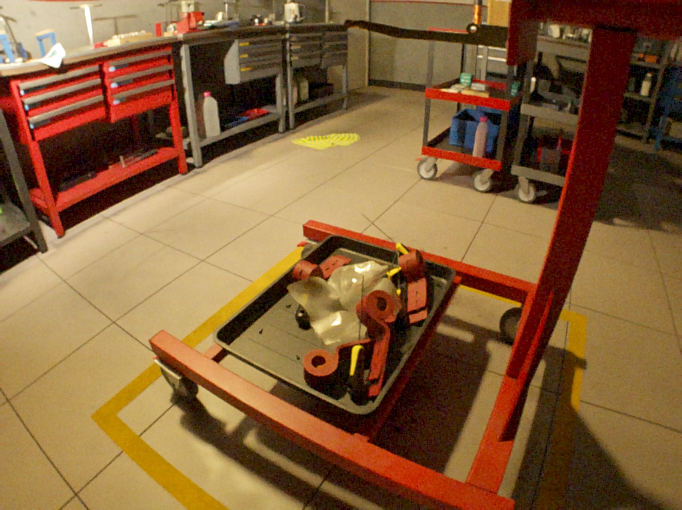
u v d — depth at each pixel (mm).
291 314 984
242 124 2758
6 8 1522
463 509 542
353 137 2945
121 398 947
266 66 2705
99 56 1597
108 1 1938
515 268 1491
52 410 877
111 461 780
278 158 2588
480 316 1257
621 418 866
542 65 2260
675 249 1613
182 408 942
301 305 970
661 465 737
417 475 601
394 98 4478
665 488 692
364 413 689
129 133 2457
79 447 795
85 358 1060
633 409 884
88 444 807
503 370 1056
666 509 657
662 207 2051
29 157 1846
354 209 1924
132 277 1437
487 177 2050
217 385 767
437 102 4346
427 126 2059
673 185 2419
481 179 2073
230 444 862
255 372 1062
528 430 877
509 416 645
